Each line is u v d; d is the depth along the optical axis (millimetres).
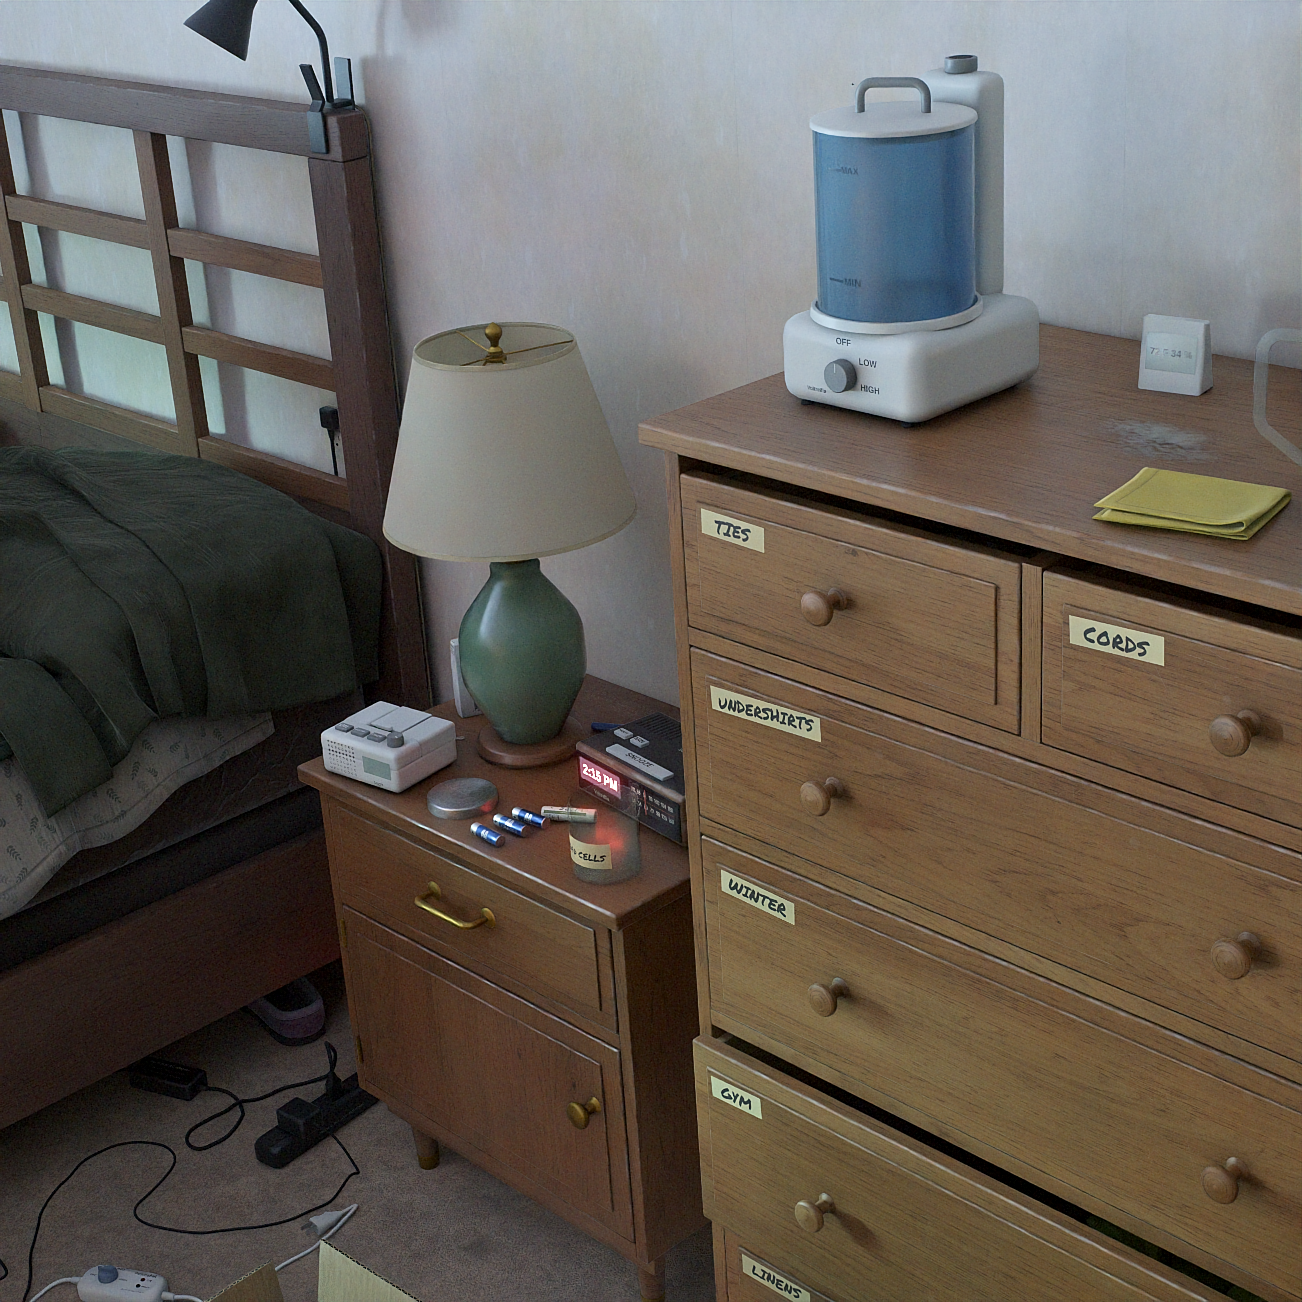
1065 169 2200
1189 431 1913
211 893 3089
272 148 3035
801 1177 2197
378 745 2695
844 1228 2174
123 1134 3143
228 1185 3018
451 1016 2742
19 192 3736
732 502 2002
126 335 3632
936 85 2003
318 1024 3322
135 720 2843
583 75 2655
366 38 2931
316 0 2982
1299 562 1622
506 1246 2861
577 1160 2639
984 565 1808
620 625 2942
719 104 2509
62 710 2849
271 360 3227
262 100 3071
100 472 3289
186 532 3047
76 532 3045
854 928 2065
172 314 3379
